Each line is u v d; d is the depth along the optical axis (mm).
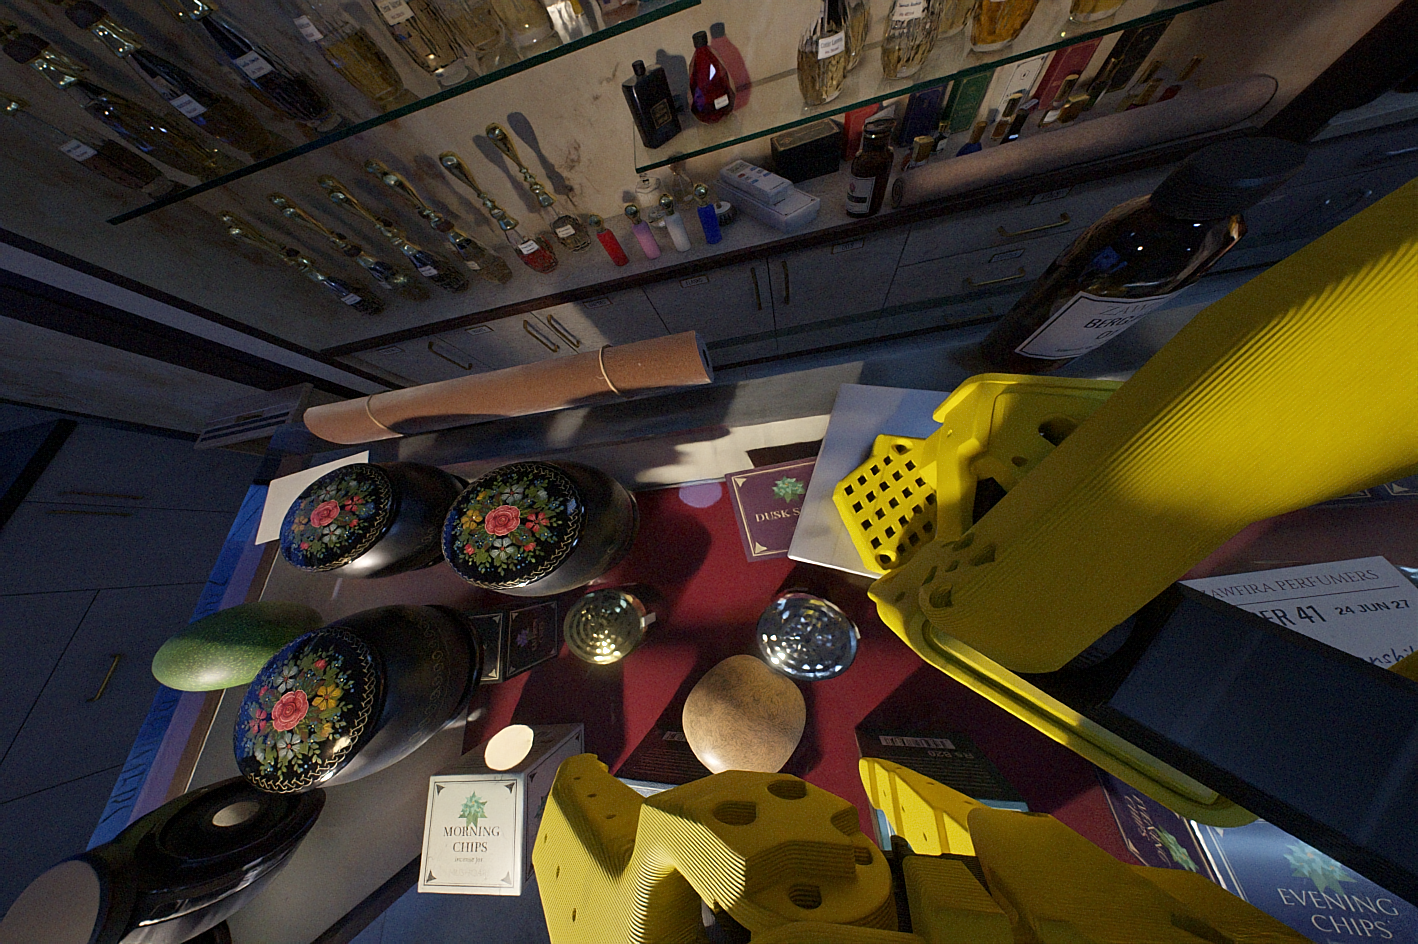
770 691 135
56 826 991
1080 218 724
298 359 924
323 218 802
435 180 743
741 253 703
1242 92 519
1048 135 563
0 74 546
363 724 145
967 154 590
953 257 800
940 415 144
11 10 488
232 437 960
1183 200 105
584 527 159
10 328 744
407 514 193
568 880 52
